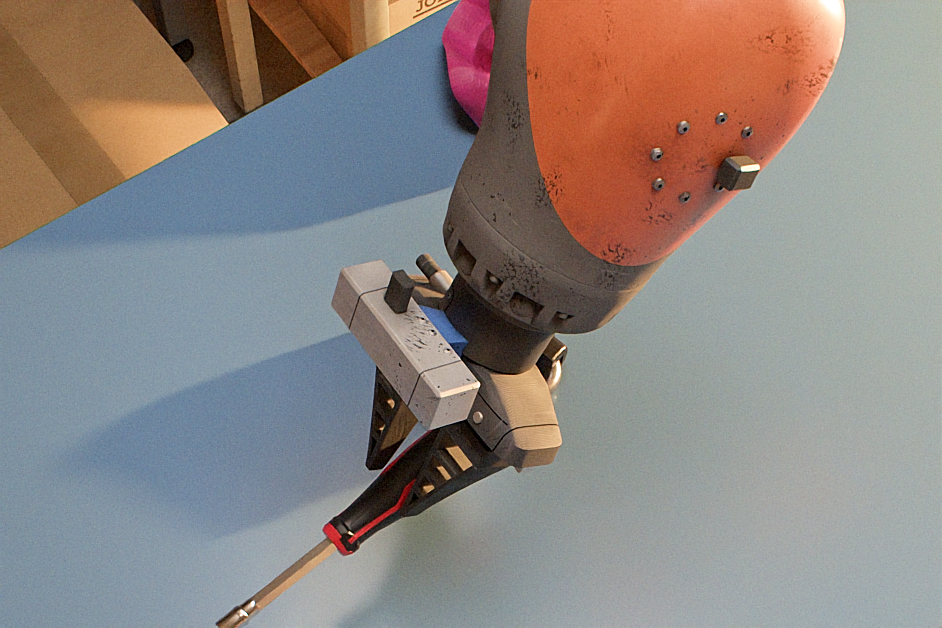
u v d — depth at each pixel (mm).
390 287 750
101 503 943
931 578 937
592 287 724
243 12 1851
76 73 1511
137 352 986
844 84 1088
